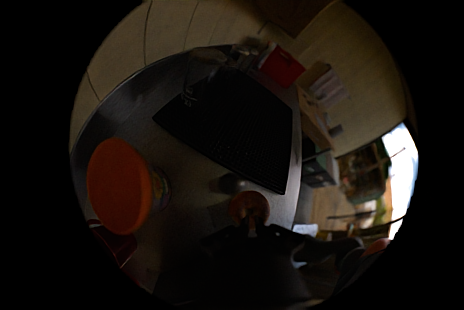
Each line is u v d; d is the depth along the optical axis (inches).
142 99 6.76
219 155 9.28
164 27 2.93
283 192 10.74
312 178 56.81
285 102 21.46
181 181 7.04
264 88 18.28
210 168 8.64
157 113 7.36
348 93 26.48
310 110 30.58
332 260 17.22
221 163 8.78
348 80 24.06
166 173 6.65
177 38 5.41
